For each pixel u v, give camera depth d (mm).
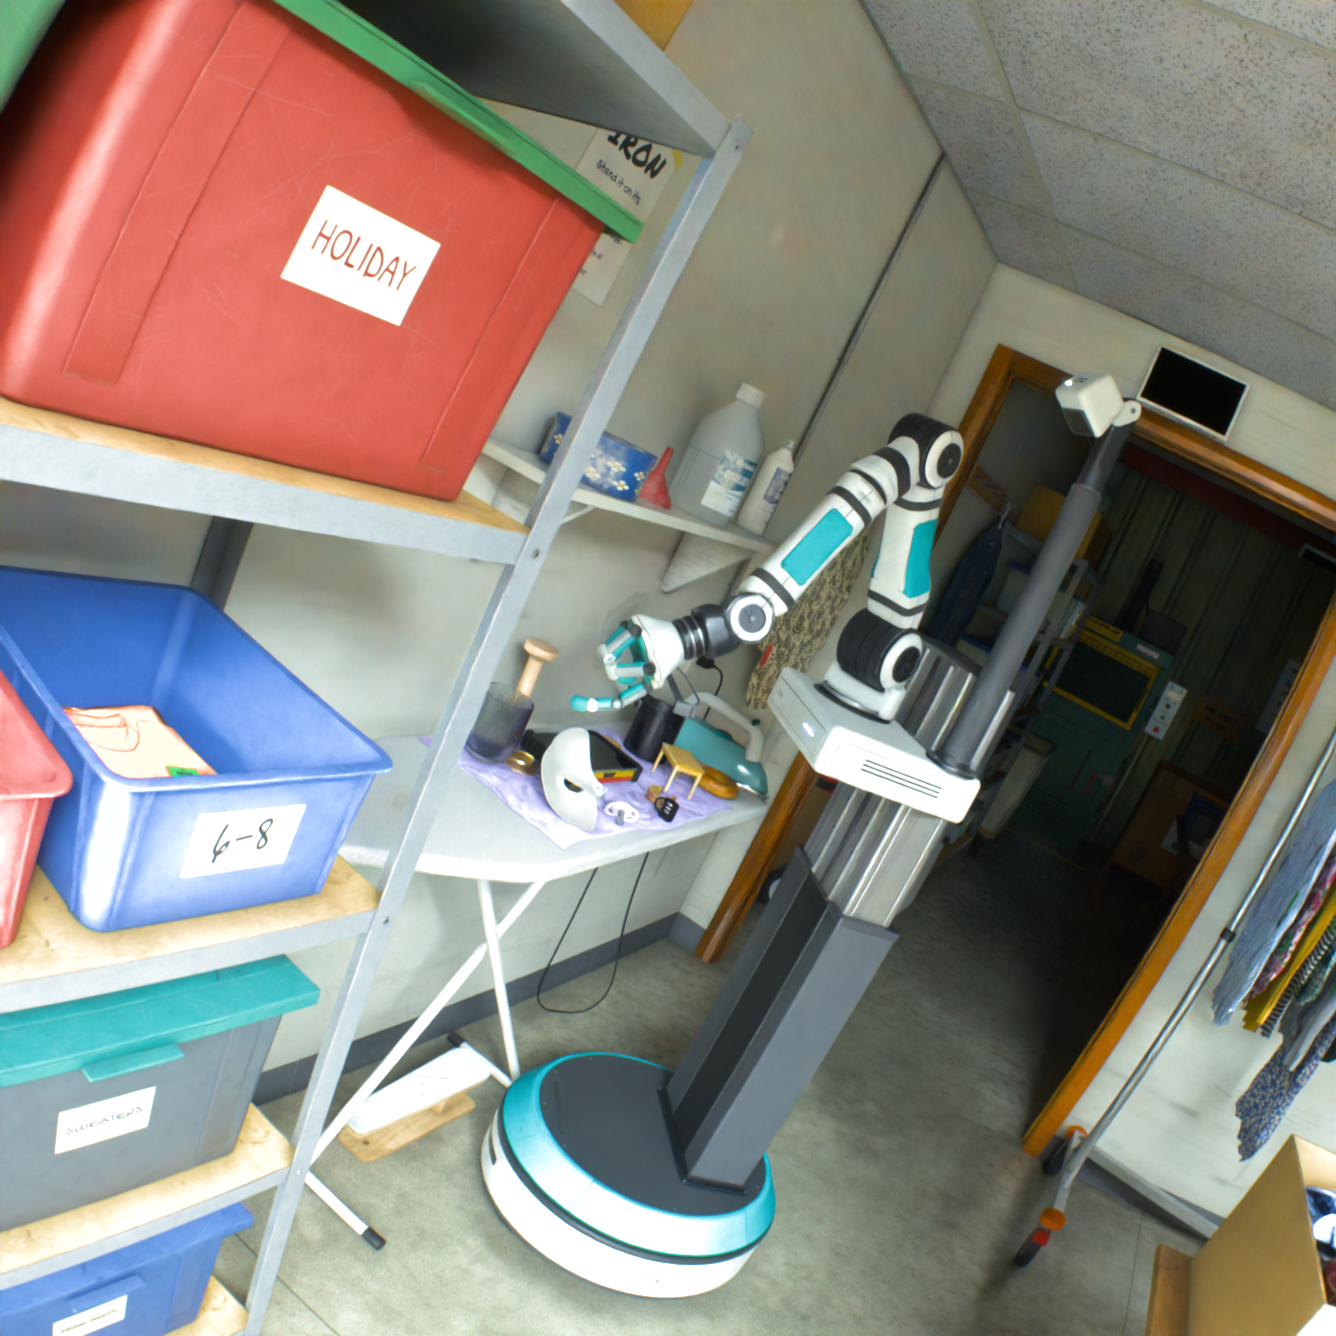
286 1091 1773
